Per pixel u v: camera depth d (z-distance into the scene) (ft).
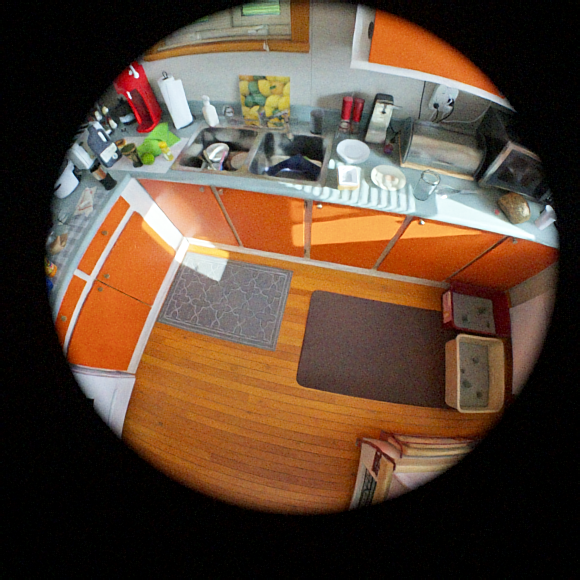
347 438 4.143
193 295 5.510
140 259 4.518
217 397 4.499
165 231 5.264
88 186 3.613
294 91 3.835
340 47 3.059
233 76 3.738
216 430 4.204
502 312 4.789
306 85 3.701
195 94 4.142
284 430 4.226
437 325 5.111
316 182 3.491
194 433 4.159
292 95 3.908
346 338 5.009
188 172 3.651
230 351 4.935
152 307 5.174
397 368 4.709
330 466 3.907
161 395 4.476
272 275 5.740
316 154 4.375
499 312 4.882
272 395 4.531
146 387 4.536
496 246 3.690
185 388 4.563
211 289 5.580
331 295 5.480
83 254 3.074
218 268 5.841
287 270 5.800
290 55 3.294
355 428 4.225
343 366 4.758
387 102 3.289
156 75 3.801
